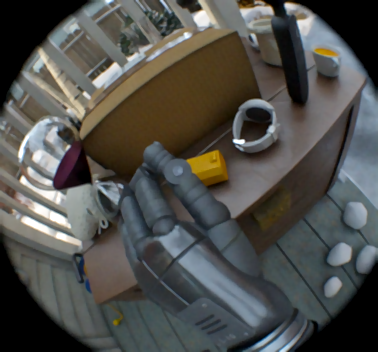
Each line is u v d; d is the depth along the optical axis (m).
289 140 0.213
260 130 0.242
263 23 0.247
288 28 0.127
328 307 0.360
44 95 0.357
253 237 0.355
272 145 0.222
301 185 0.304
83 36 2.430
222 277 0.079
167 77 0.195
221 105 0.252
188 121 0.252
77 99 2.017
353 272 0.374
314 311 0.383
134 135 0.235
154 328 0.603
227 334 0.070
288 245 0.571
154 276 0.091
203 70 0.203
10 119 0.316
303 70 0.180
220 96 0.240
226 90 0.236
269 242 0.507
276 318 0.066
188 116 0.246
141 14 0.344
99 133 0.211
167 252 0.085
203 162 0.220
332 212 0.534
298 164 0.198
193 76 0.205
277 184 0.200
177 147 0.278
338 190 0.555
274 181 0.199
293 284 0.486
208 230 0.099
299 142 0.204
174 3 0.352
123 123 0.216
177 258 0.084
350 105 0.190
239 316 0.070
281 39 0.148
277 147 0.217
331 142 0.264
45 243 0.669
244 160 0.232
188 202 0.107
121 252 0.251
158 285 0.090
